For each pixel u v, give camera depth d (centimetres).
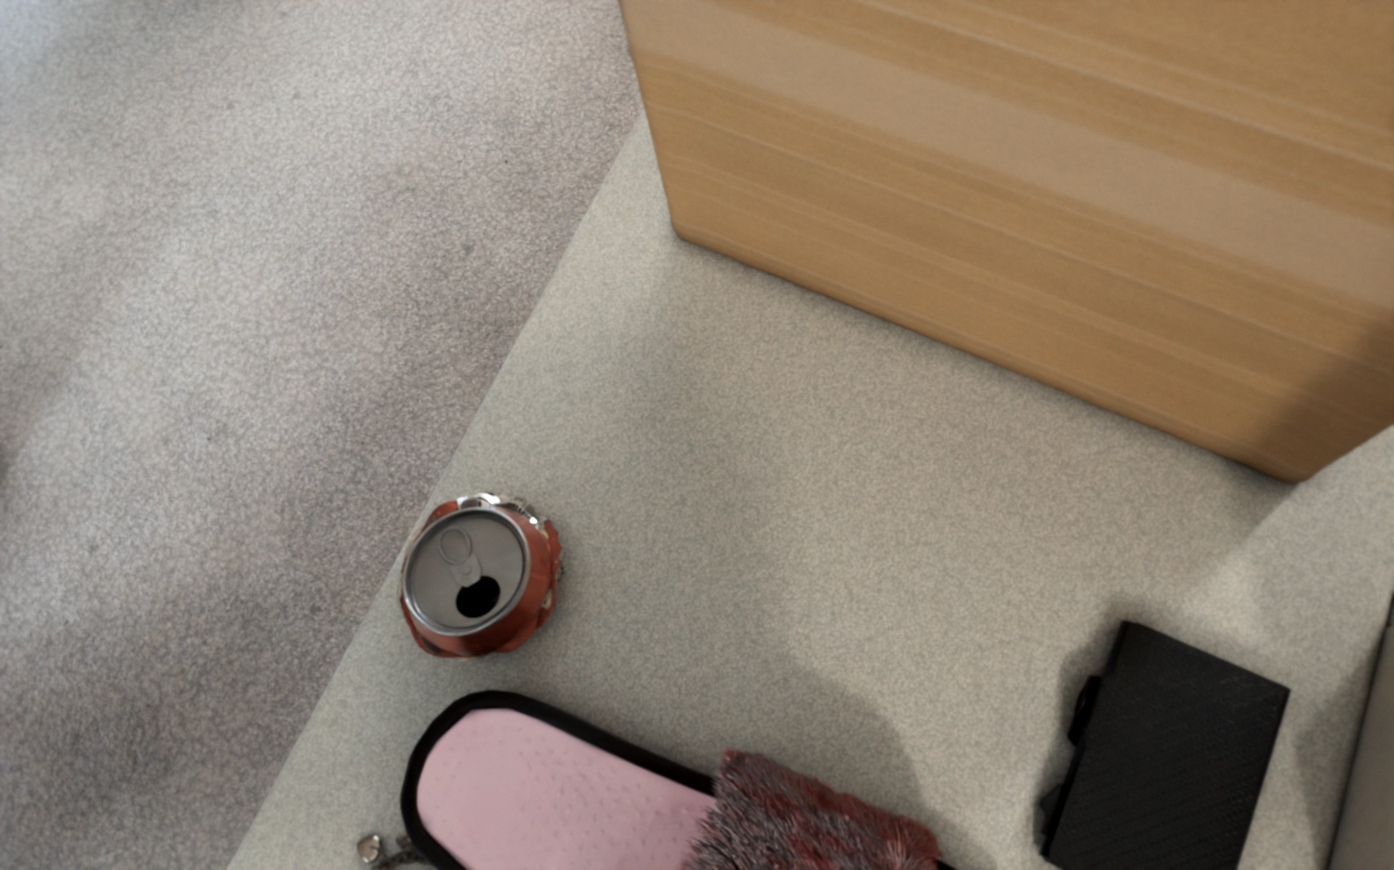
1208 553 41.6
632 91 167.1
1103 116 28.8
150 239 167.6
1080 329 39.4
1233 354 36.0
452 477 46.6
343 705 43.5
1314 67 24.1
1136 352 38.9
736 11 32.4
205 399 155.6
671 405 46.7
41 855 133.9
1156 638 39.3
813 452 45.1
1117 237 33.3
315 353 156.2
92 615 145.1
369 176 167.0
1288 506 41.9
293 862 41.4
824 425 45.5
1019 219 35.0
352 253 162.0
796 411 45.9
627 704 42.1
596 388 47.4
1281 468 41.1
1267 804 38.2
